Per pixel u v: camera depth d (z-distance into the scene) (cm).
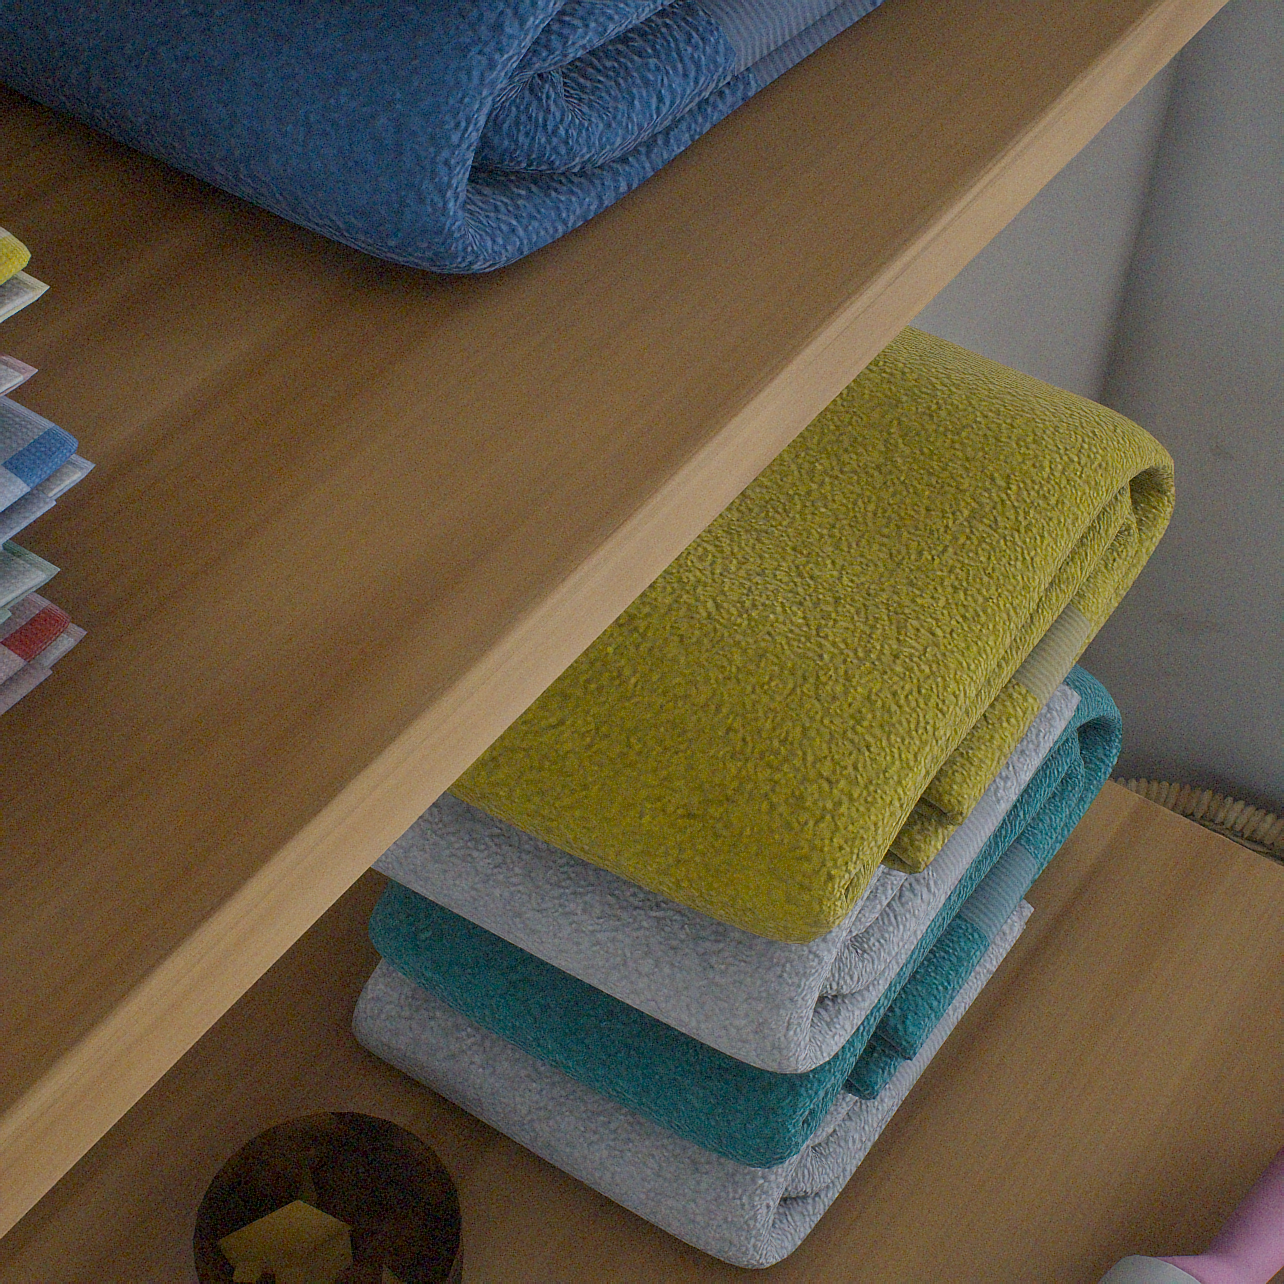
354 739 29.2
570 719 56.6
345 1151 67.3
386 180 34.4
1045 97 40.7
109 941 26.8
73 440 27.6
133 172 38.3
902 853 56.8
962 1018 72.8
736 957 57.4
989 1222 67.5
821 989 59.0
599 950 58.9
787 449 61.9
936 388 62.9
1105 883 76.9
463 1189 67.9
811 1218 66.8
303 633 30.5
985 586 58.4
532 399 34.2
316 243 37.0
